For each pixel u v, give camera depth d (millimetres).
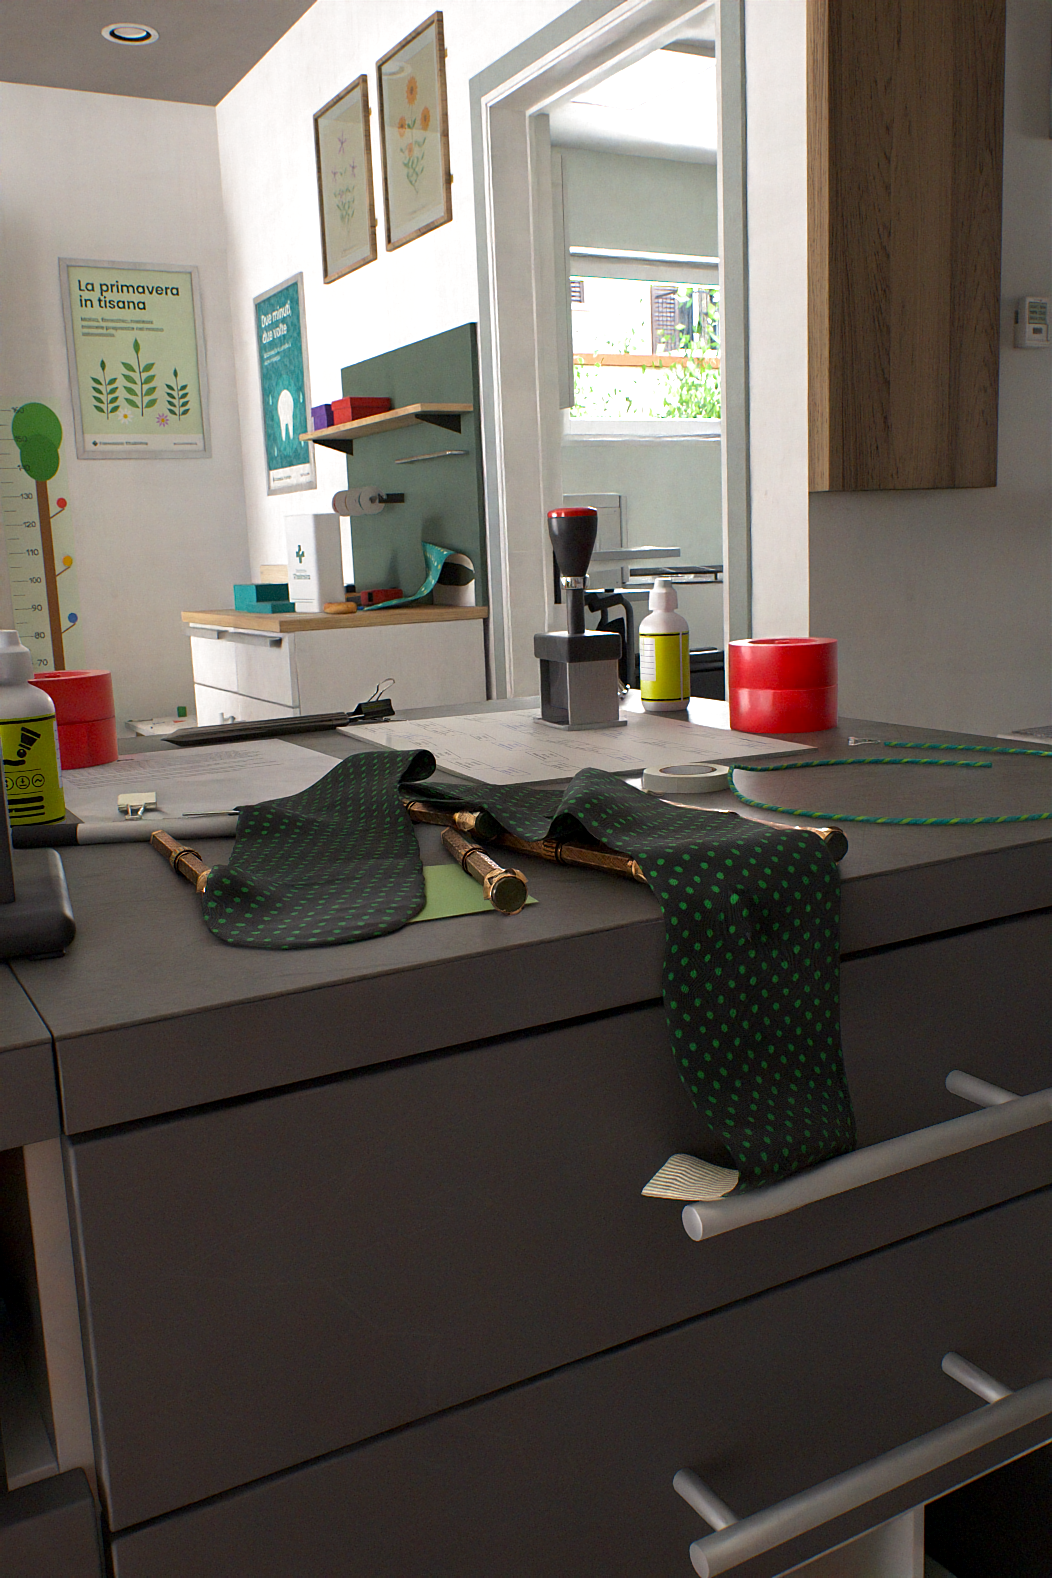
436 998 437
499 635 3534
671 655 1022
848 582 2522
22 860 532
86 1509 405
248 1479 429
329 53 4068
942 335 2480
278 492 4898
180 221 5024
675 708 1032
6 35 4271
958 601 2664
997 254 2519
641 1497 510
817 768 757
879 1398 566
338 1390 441
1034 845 564
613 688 937
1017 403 2670
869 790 687
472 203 3408
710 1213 452
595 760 798
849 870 527
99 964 445
